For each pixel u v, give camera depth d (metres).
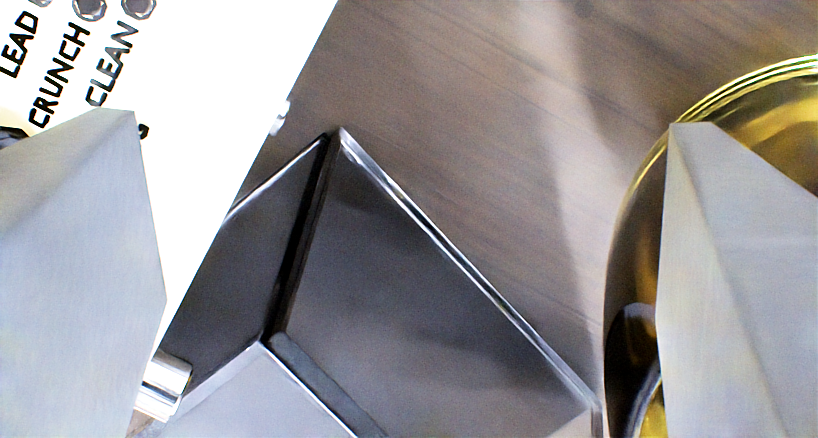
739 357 0.050
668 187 0.065
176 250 0.194
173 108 0.181
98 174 0.063
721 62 0.309
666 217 0.066
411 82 0.315
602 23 0.308
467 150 0.320
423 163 0.322
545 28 0.309
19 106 0.182
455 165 0.322
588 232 0.326
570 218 0.325
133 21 0.177
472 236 0.328
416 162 0.322
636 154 0.318
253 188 0.327
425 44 0.312
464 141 0.319
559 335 0.336
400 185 0.324
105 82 0.180
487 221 0.326
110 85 0.180
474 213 0.326
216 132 0.185
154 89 0.180
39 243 0.058
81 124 0.065
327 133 0.321
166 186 0.187
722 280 0.053
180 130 0.183
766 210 0.056
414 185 0.324
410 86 0.316
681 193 0.062
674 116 0.314
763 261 0.053
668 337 0.067
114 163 0.065
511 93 0.315
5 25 0.178
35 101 0.181
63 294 0.061
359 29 0.312
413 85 0.315
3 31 0.178
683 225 0.061
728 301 0.052
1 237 0.055
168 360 0.210
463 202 0.325
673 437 0.066
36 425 0.060
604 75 0.312
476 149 0.320
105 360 0.066
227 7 0.176
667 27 0.307
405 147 0.321
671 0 0.305
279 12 0.179
